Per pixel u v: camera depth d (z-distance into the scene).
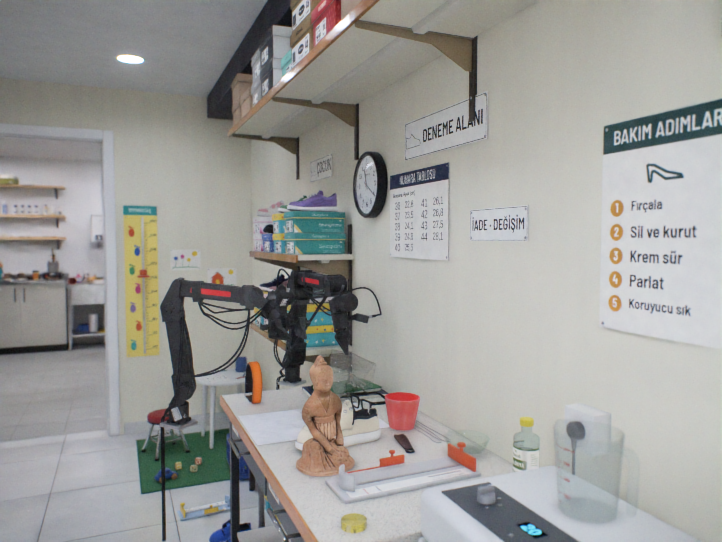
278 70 2.307
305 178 3.168
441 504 1.081
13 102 3.812
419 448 1.640
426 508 1.116
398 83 2.107
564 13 1.327
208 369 4.379
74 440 4.046
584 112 1.276
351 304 2.033
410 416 1.782
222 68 3.558
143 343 4.184
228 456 3.582
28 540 2.710
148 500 3.116
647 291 1.127
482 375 1.655
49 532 2.782
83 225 7.737
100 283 7.420
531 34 1.433
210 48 3.187
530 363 1.461
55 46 3.163
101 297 7.363
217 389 4.412
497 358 1.588
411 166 2.027
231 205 4.387
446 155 1.811
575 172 1.304
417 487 1.372
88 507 3.038
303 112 2.539
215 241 4.354
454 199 1.773
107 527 2.827
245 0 2.547
